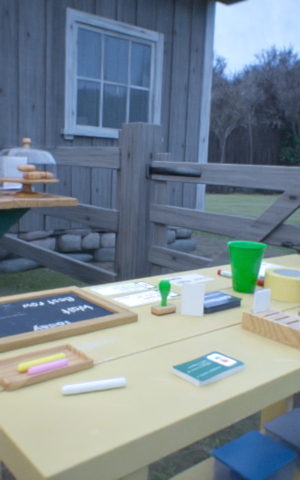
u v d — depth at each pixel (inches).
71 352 26.10
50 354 25.75
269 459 43.90
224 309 35.40
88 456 17.30
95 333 29.59
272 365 25.95
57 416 19.89
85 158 103.16
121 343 28.15
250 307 36.48
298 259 56.64
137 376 23.92
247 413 23.29
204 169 79.94
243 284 40.09
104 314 32.34
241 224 74.59
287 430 48.89
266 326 30.11
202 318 33.37
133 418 19.99
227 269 49.49
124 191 93.67
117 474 18.23
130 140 91.06
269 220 69.38
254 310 31.27
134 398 21.68
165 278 44.27
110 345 27.77
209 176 79.17
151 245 92.47
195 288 33.54
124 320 31.35
